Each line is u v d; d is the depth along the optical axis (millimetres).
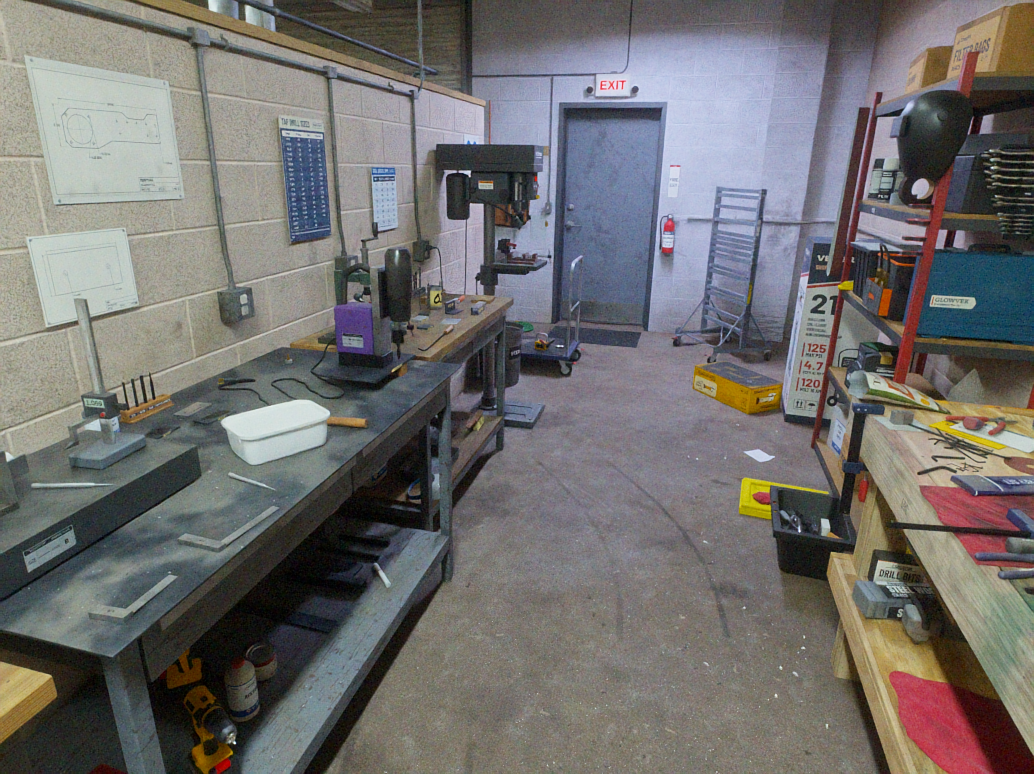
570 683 2044
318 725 1614
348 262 2797
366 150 2973
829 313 3928
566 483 3338
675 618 2349
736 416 4294
